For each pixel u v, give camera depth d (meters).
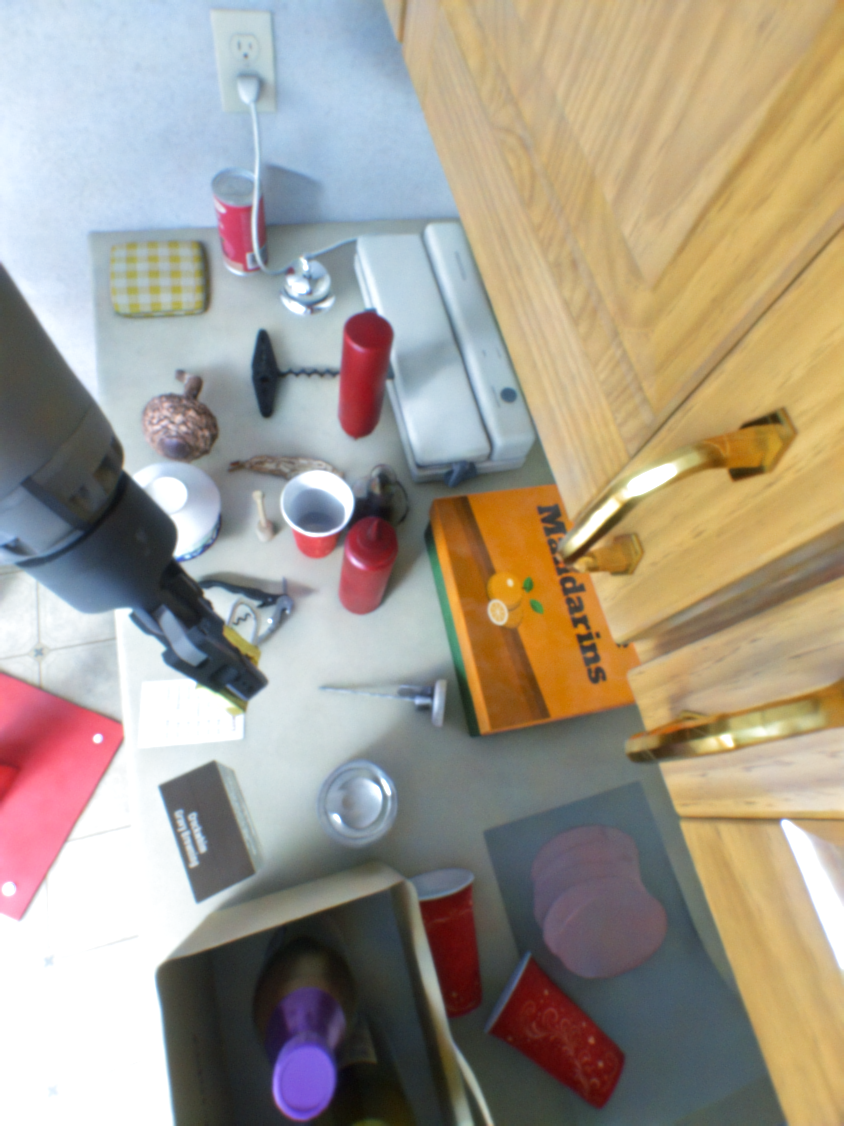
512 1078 0.594
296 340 0.889
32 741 1.448
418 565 0.784
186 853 0.503
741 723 0.143
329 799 0.564
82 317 1.049
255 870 0.511
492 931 0.640
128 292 0.865
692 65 0.166
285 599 0.725
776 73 0.143
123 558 0.326
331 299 0.916
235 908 0.596
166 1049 0.400
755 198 0.158
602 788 0.712
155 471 0.687
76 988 1.296
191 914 0.606
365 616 0.748
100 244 0.901
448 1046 0.443
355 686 0.714
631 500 0.168
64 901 1.350
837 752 0.155
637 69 0.187
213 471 0.790
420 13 0.339
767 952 0.193
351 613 0.746
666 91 0.177
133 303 0.860
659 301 0.198
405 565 0.781
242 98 0.767
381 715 0.706
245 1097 0.559
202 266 0.903
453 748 0.704
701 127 0.167
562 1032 0.544
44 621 1.567
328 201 0.957
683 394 0.192
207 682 0.368
